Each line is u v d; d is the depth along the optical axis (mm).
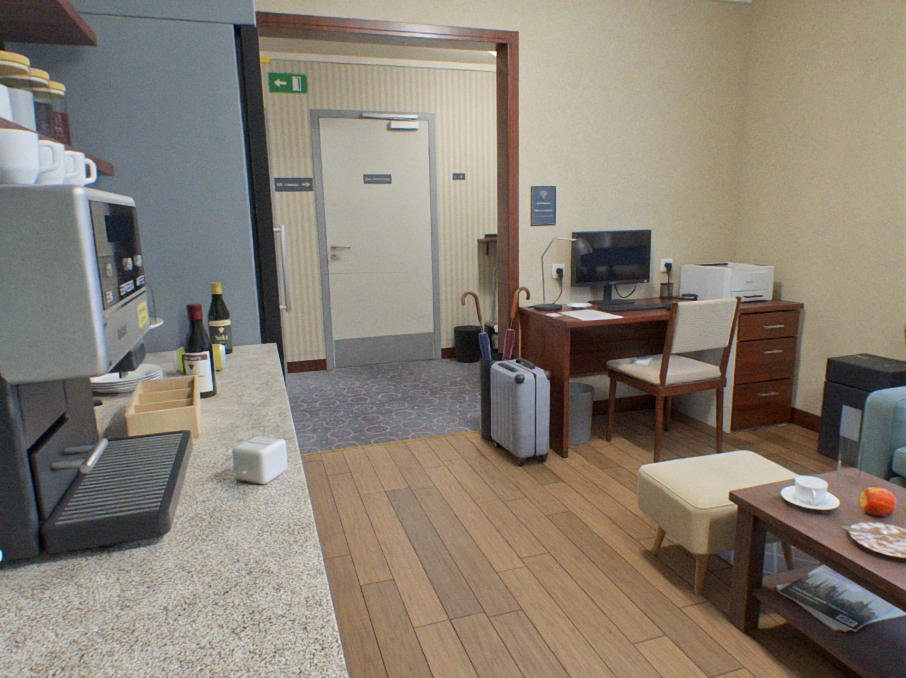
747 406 3511
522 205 3488
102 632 546
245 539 702
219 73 1691
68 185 605
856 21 3099
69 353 626
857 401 2973
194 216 1737
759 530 1795
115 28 1598
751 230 3861
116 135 1642
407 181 5195
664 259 3832
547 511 2648
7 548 642
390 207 5191
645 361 3258
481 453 3319
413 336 5463
